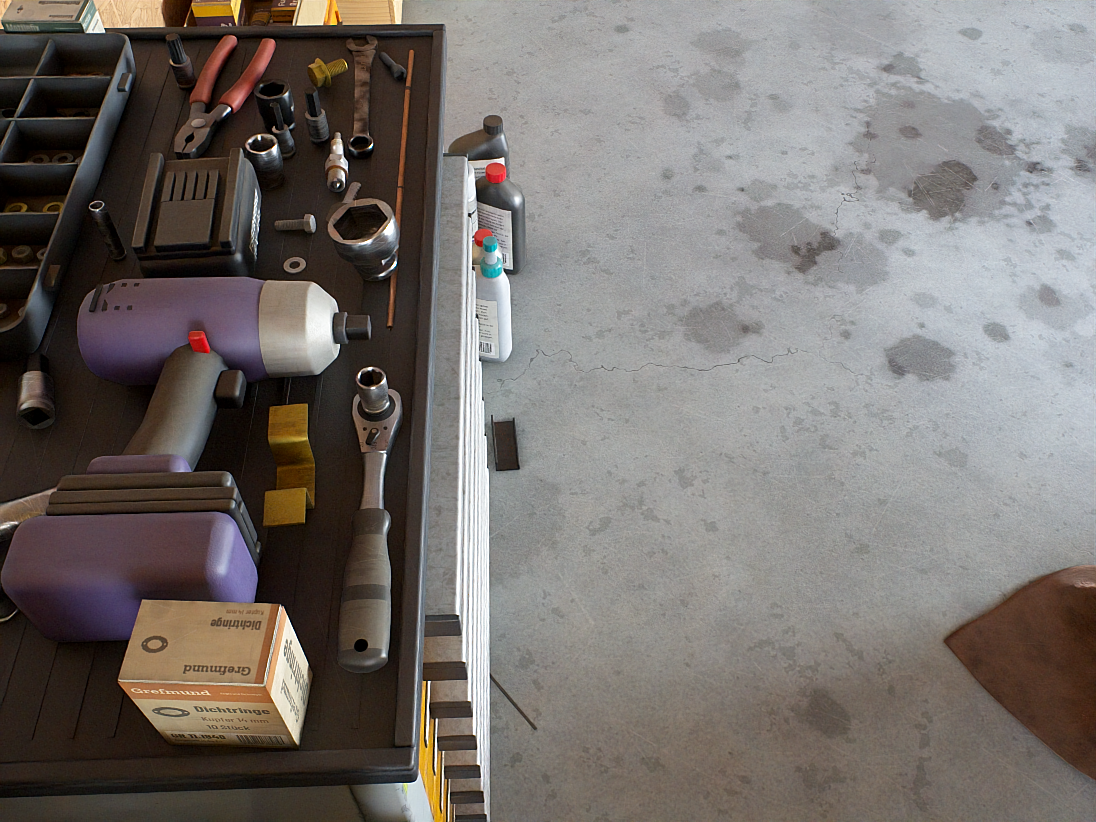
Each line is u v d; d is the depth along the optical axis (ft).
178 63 2.894
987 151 7.850
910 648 5.305
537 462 6.006
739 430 6.168
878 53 8.649
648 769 4.905
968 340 6.640
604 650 5.280
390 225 2.370
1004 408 6.295
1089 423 6.230
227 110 2.855
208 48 3.096
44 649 1.893
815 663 5.248
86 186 2.600
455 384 2.530
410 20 8.881
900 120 8.079
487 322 6.166
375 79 3.007
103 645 1.899
